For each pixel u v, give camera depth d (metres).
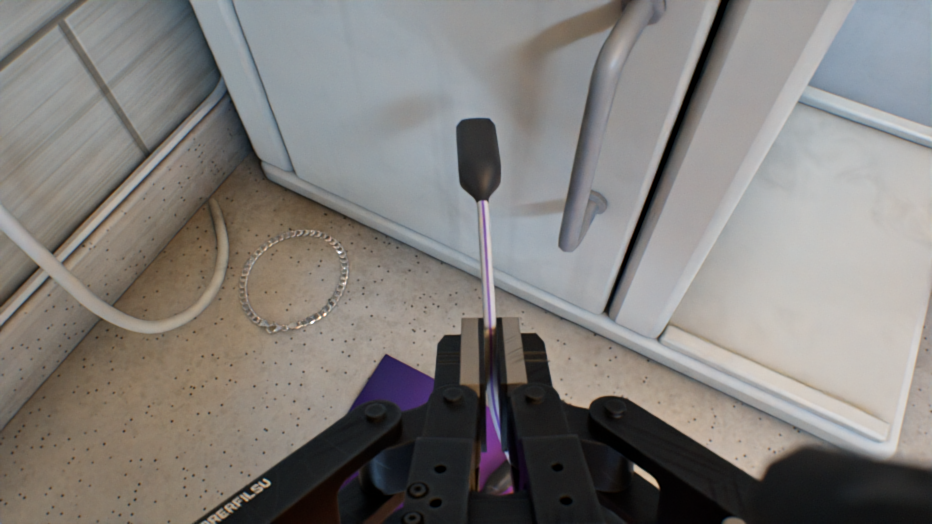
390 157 0.337
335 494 0.143
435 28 0.248
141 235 0.390
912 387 0.365
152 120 0.374
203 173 0.416
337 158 0.365
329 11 0.271
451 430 0.152
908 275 0.375
